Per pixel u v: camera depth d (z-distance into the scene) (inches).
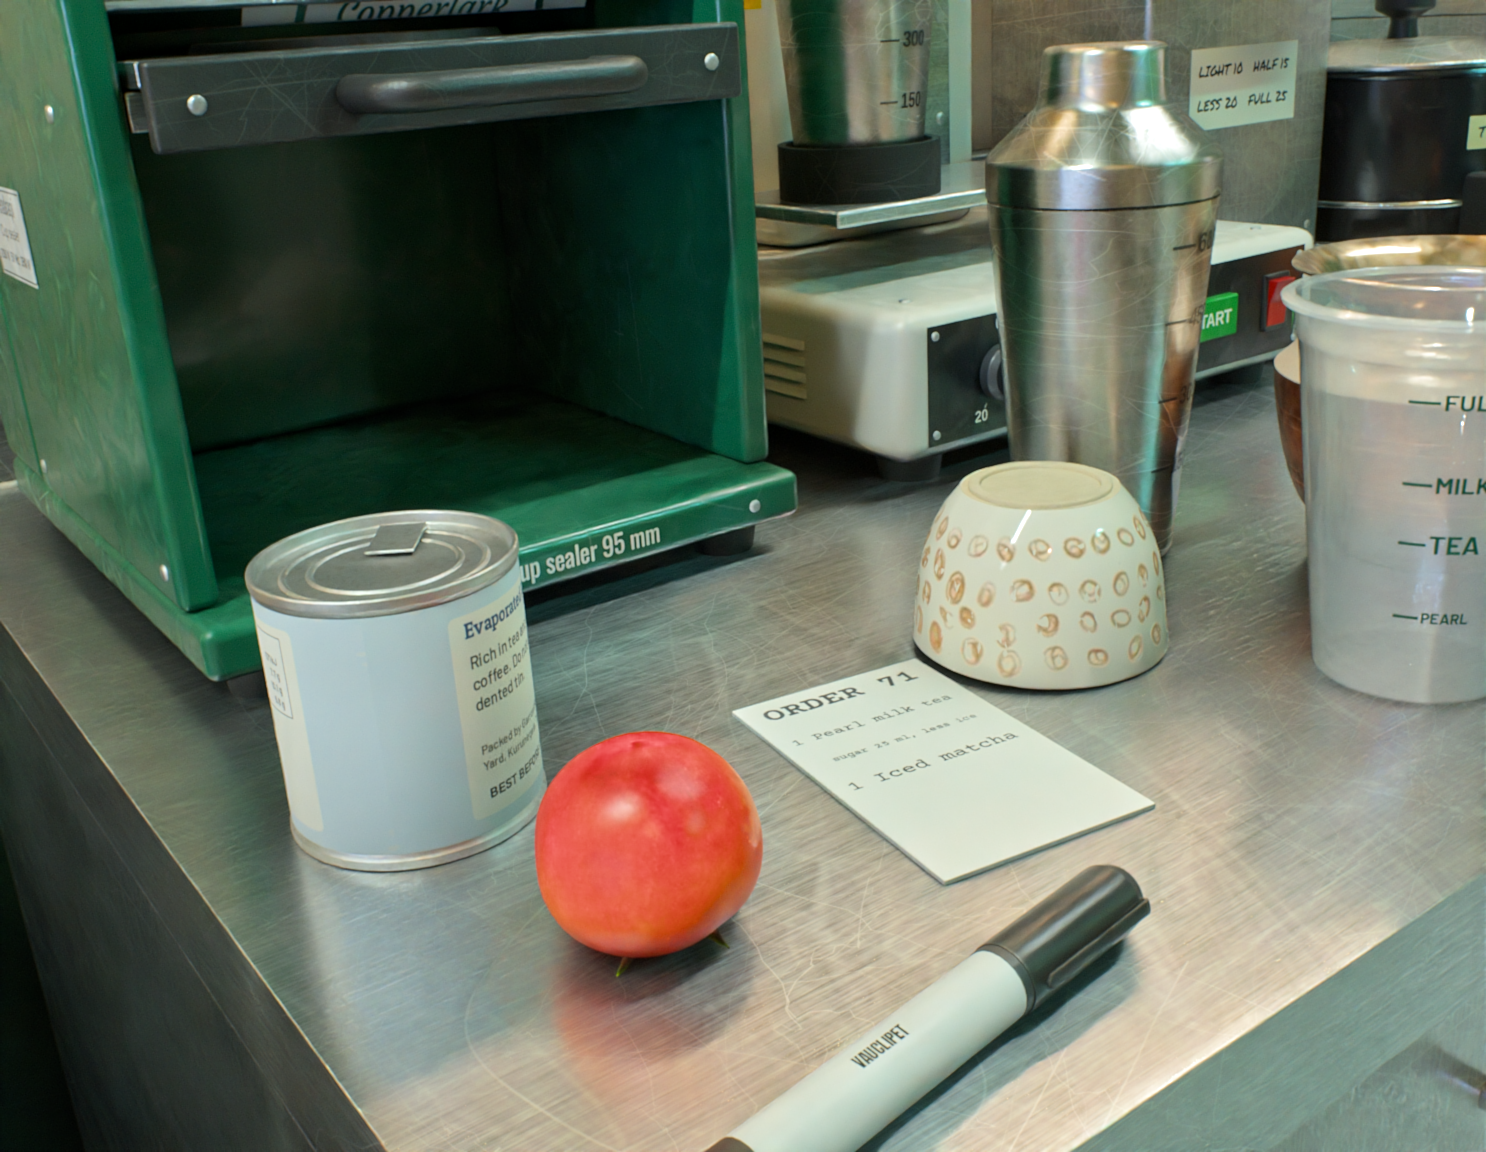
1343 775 17.02
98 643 22.79
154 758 19.05
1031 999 13.03
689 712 19.45
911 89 28.38
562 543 22.28
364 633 15.24
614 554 22.86
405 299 29.20
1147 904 14.02
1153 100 21.22
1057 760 17.57
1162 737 18.11
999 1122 12.11
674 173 24.54
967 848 15.87
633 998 13.89
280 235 27.46
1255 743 17.84
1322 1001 13.68
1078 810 16.48
